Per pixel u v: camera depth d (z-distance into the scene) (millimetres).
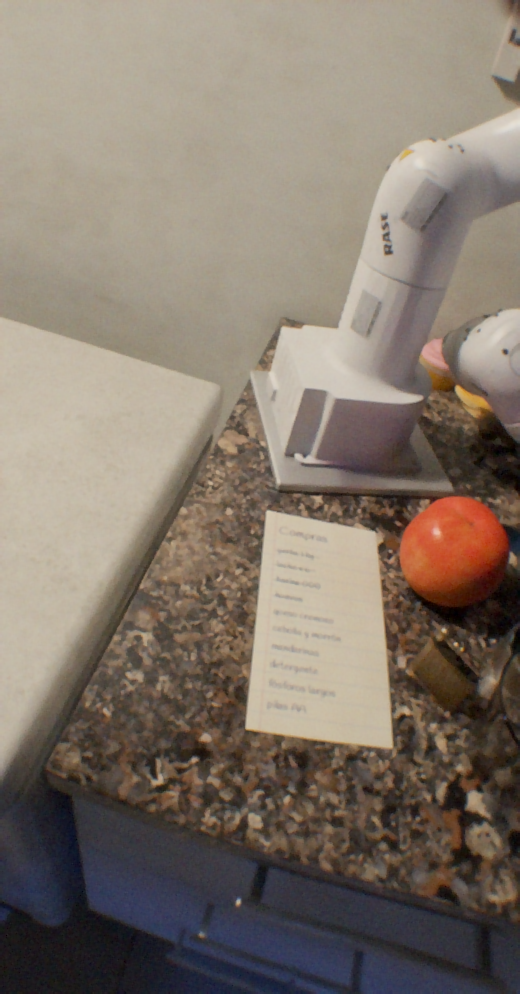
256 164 664
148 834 379
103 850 459
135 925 746
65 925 832
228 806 287
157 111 654
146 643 360
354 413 487
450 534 392
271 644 376
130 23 598
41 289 849
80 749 296
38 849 461
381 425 499
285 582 421
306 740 326
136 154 693
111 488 531
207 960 830
